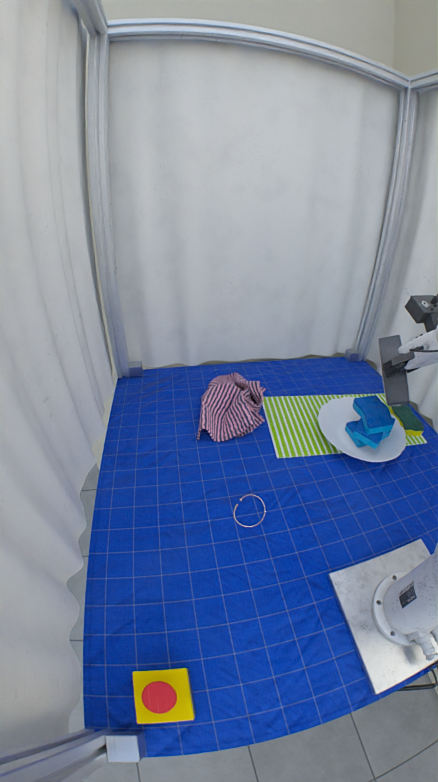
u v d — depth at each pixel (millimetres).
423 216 632
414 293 738
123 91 454
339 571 393
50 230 379
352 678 259
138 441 642
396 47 523
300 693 250
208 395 722
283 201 685
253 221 719
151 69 437
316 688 253
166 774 424
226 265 773
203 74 463
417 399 790
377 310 887
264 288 837
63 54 278
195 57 431
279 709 233
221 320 874
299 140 589
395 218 703
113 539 441
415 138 574
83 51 349
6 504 248
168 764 457
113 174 578
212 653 301
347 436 664
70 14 231
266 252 772
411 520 474
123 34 337
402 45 497
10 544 233
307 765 450
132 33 339
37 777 65
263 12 457
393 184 662
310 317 927
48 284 412
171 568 408
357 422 660
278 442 654
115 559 411
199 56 431
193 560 423
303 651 301
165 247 720
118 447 623
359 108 540
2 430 265
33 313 354
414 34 431
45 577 276
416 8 359
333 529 472
